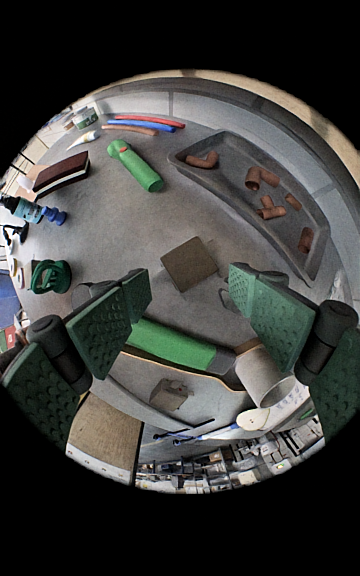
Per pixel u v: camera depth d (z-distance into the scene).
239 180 0.172
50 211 0.114
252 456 0.645
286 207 0.180
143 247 0.170
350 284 0.210
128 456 0.327
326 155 0.059
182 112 0.138
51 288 0.139
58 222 0.145
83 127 0.118
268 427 0.212
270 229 0.146
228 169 0.170
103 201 0.162
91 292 0.054
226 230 0.178
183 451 1.213
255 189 0.169
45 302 0.158
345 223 0.132
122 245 0.168
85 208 0.159
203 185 0.163
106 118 0.134
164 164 0.166
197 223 0.174
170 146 0.164
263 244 0.182
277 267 0.186
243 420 0.175
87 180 0.155
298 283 0.191
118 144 0.122
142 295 0.082
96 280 0.167
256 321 0.055
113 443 0.412
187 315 0.178
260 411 0.161
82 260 0.163
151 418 0.182
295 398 0.209
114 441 0.445
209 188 0.161
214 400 0.188
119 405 0.176
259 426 0.143
